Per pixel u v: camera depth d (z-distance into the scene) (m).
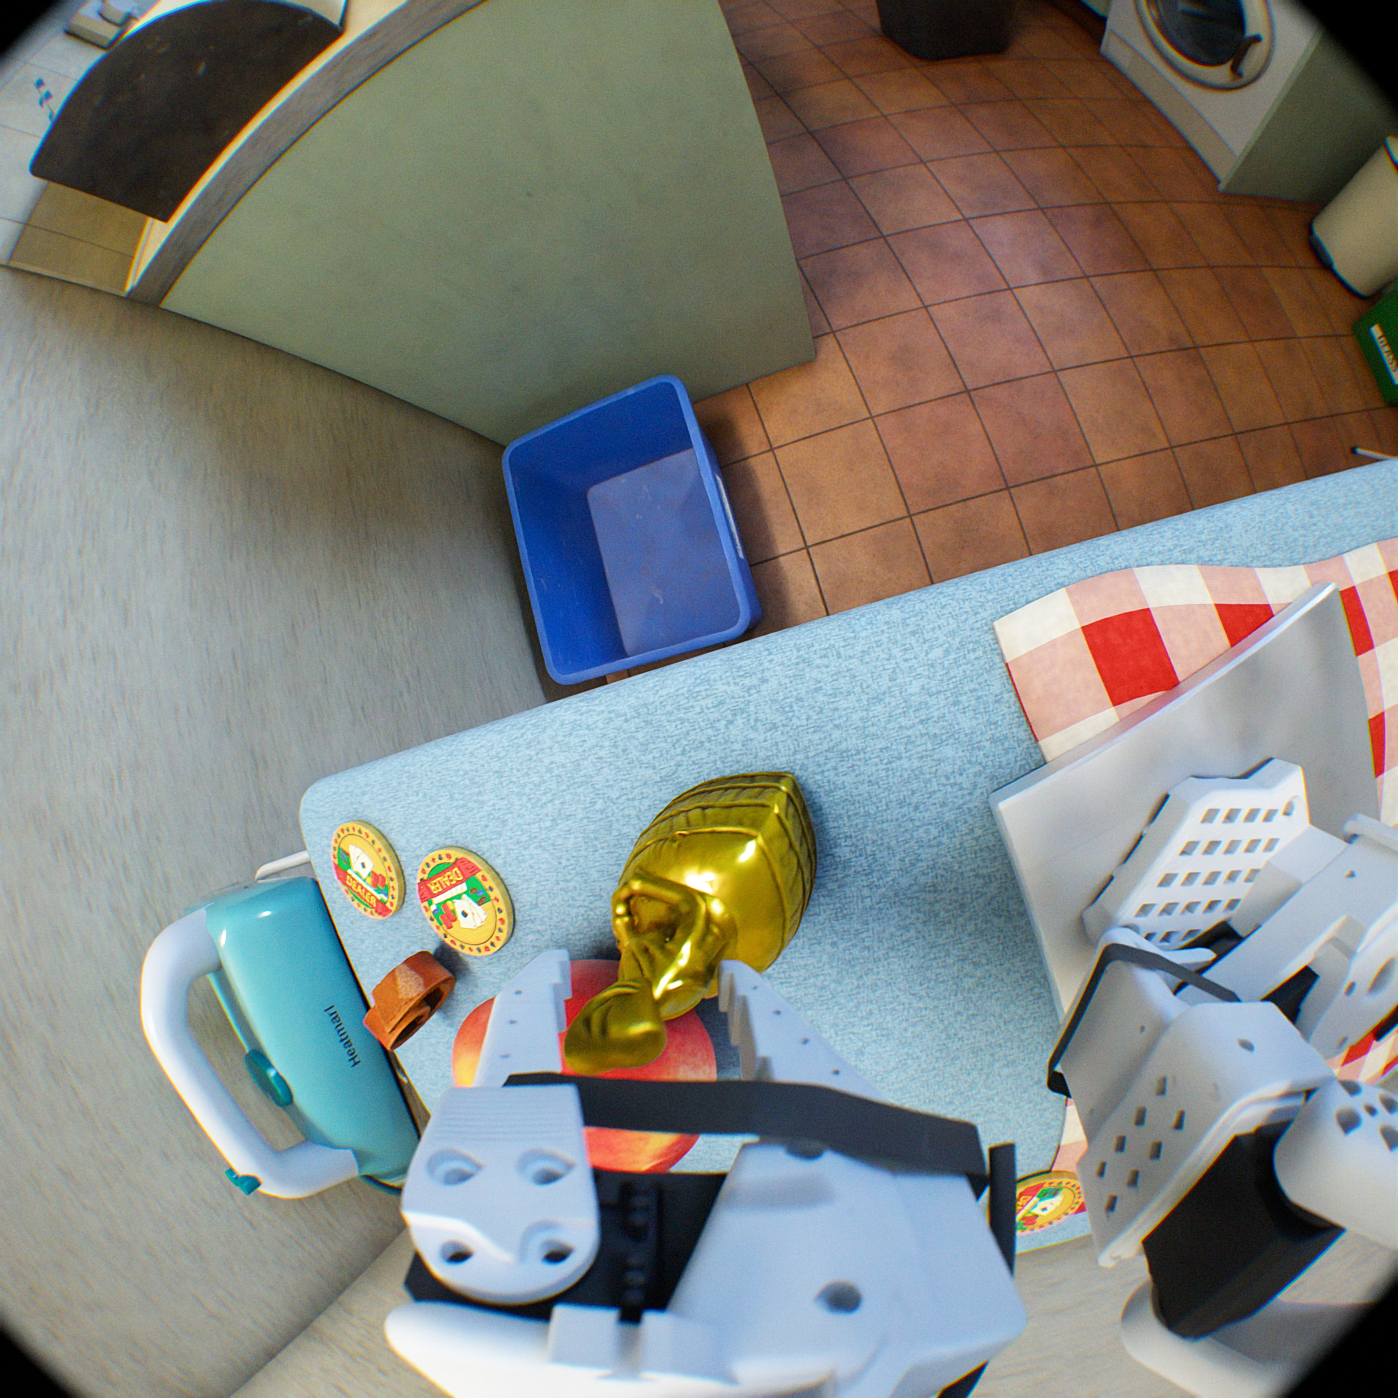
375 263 0.424
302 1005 0.240
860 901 0.173
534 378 0.776
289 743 0.441
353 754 0.513
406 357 0.608
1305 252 0.451
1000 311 0.812
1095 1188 0.061
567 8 0.198
